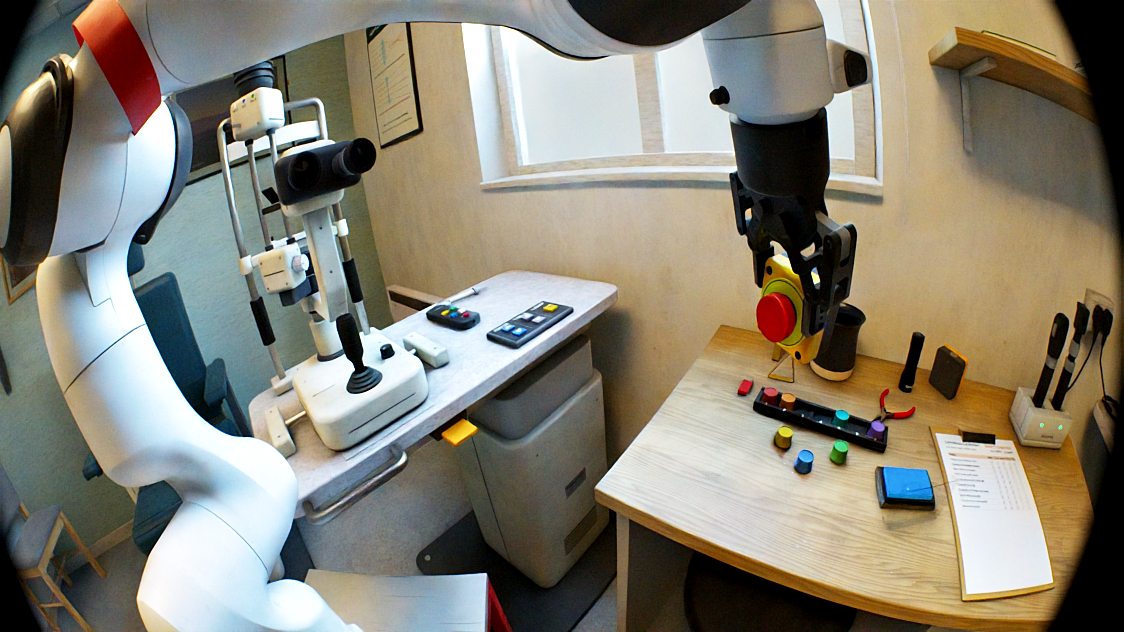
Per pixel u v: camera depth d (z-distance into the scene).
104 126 0.095
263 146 0.566
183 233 1.275
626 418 1.202
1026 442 0.219
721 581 0.477
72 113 0.065
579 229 1.080
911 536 0.263
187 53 0.104
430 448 1.747
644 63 0.886
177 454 0.187
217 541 0.195
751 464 0.469
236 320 1.572
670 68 0.864
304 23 0.145
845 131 0.621
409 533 1.286
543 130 1.230
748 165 0.224
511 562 1.099
